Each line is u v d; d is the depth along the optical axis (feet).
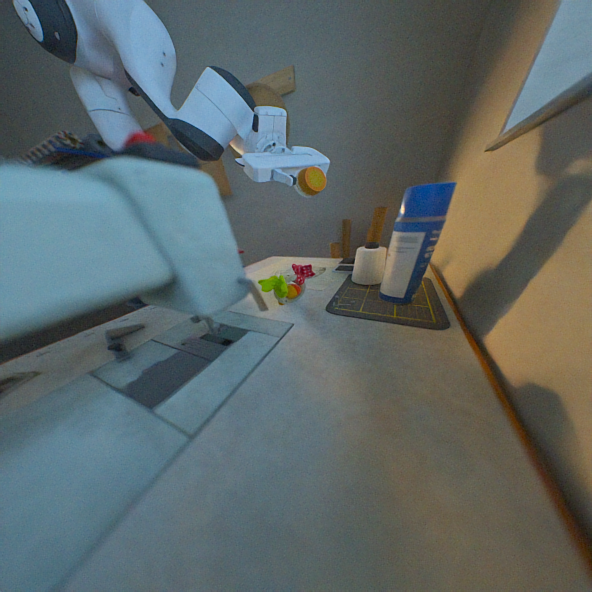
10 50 4.112
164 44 1.171
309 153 1.391
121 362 0.746
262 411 0.517
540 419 0.441
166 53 1.199
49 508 0.361
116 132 1.650
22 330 0.268
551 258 0.509
